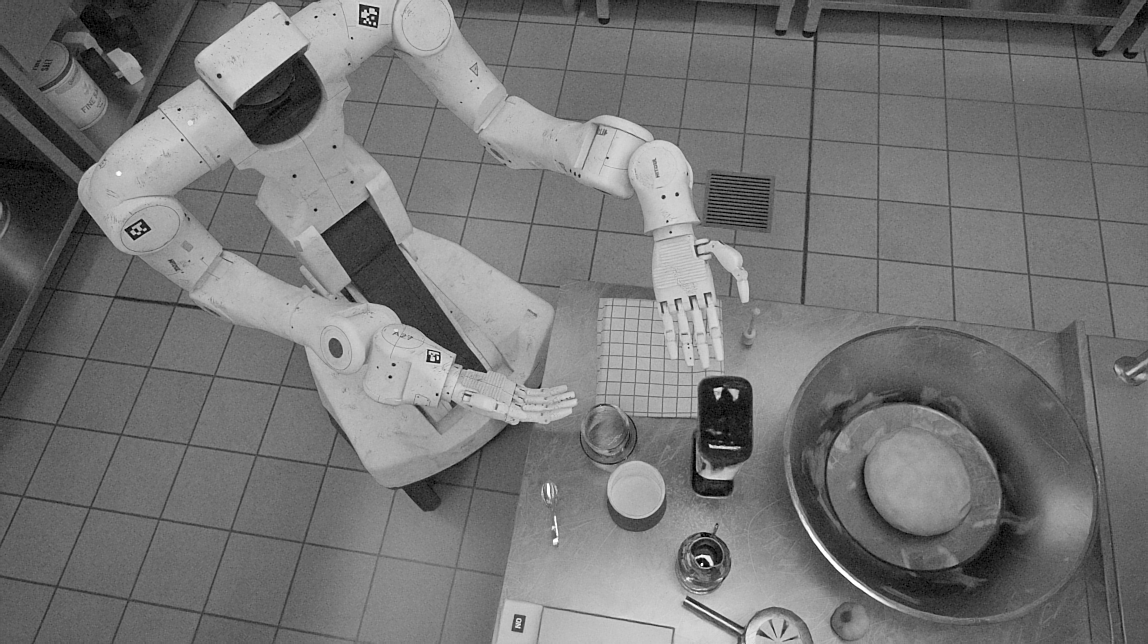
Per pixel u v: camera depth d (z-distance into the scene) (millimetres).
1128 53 2502
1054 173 2347
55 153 2229
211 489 2117
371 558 2006
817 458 1154
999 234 2272
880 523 1134
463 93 1257
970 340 1126
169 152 1015
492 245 2384
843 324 1276
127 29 2528
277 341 2297
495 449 2106
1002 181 2348
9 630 1996
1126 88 2460
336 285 1468
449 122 2603
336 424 2050
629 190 1096
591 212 2409
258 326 1242
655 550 1145
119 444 2194
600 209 2411
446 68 1214
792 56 2616
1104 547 1056
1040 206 2302
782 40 2649
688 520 1160
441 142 2569
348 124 2631
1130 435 1166
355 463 2119
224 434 2183
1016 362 1106
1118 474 1143
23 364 2327
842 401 1177
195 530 2072
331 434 2160
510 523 2018
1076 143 2386
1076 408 1163
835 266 2267
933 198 2341
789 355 1260
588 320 1314
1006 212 2302
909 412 1202
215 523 2076
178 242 1131
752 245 2317
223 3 2884
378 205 1396
